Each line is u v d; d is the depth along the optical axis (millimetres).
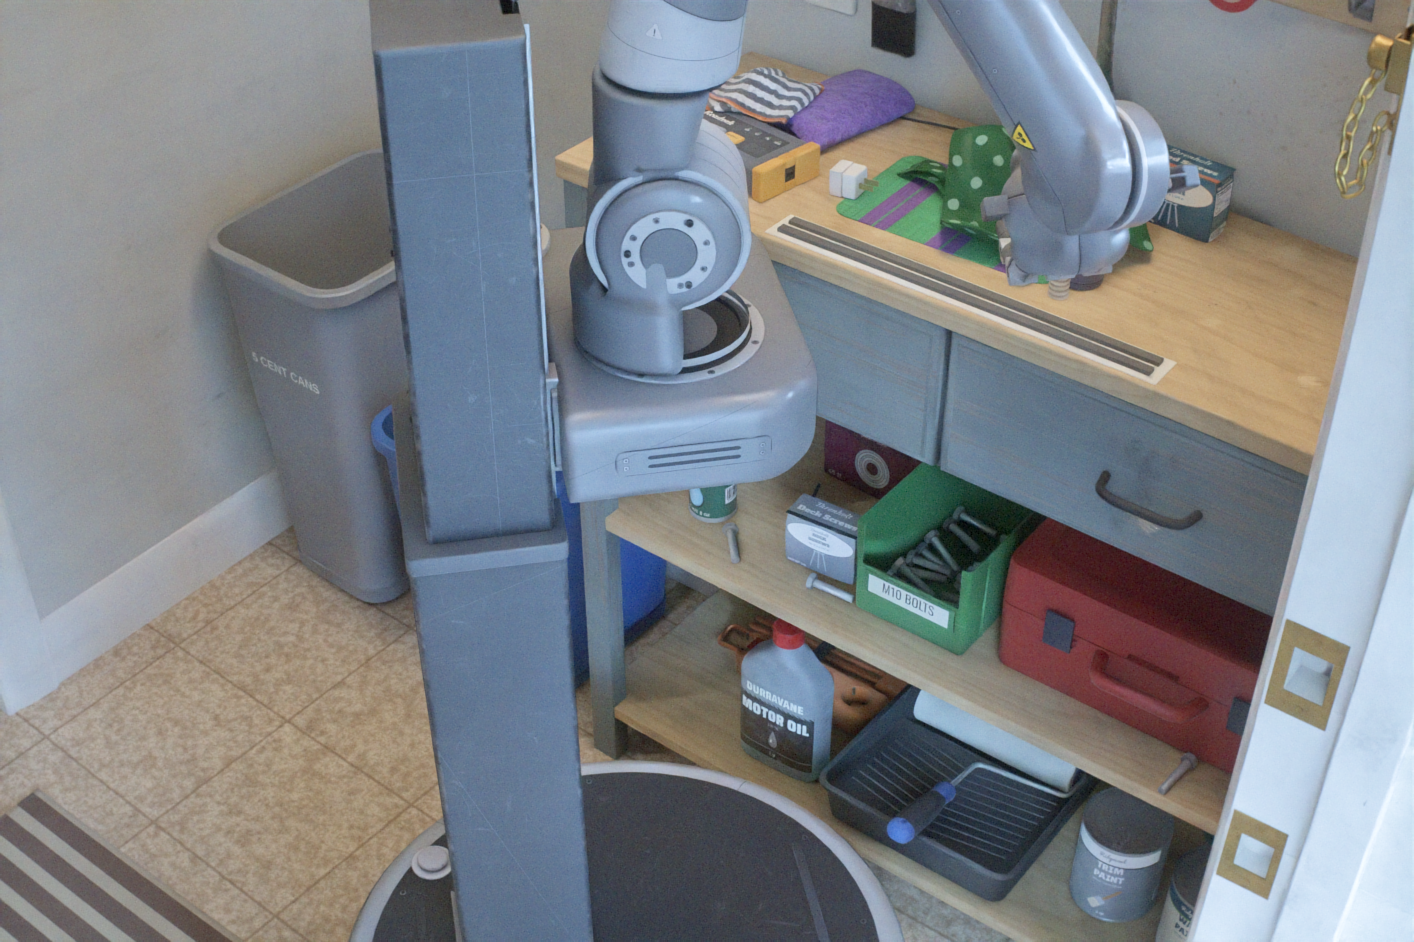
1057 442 1678
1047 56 1148
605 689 2378
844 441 2219
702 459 1349
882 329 1748
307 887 2262
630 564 2528
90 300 2364
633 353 1339
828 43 2090
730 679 2435
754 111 1914
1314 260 1761
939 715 2318
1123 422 1618
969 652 2009
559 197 2516
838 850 1983
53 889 2238
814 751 2247
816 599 2081
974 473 1764
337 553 2665
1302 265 1752
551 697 1464
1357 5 1610
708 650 2480
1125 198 1181
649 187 1275
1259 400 1564
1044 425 1678
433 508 1348
